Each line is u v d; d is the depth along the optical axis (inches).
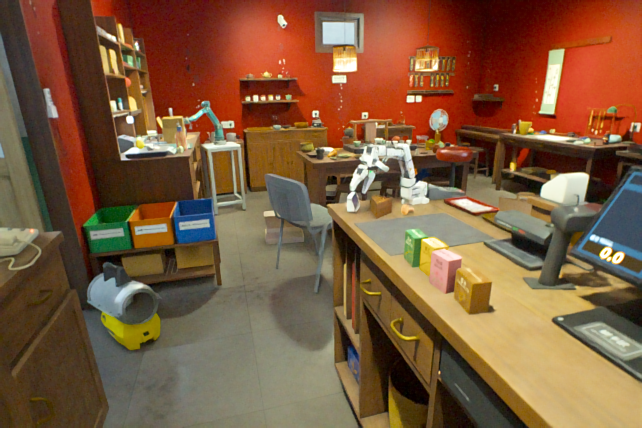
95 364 58.73
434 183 151.55
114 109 116.06
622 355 24.69
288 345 82.66
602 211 30.48
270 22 198.40
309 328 88.52
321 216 108.95
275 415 64.56
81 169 99.03
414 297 34.98
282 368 75.73
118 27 128.43
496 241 43.86
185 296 103.45
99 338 85.87
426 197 63.32
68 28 96.02
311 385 71.15
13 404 36.91
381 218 54.53
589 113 169.01
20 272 40.74
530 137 177.70
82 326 55.54
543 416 21.02
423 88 233.25
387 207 55.54
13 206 83.06
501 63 222.16
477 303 30.55
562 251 33.54
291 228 149.40
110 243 97.67
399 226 50.86
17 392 37.81
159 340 84.94
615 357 24.73
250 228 154.49
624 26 152.88
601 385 23.09
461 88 240.22
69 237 90.83
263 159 205.42
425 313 33.22
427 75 230.68
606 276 36.46
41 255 45.70
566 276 36.66
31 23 78.93
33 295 44.32
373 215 55.90
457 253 42.43
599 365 24.77
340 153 155.95
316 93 216.60
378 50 218.42
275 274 115.16
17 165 80.50
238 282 110.68
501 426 25.09
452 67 232.99
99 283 85.62
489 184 217.35
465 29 228.63
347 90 220.89
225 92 203.26
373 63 220.02
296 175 213.30
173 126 140.83
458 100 242.28
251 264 122.15
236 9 192.18
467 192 201.41
